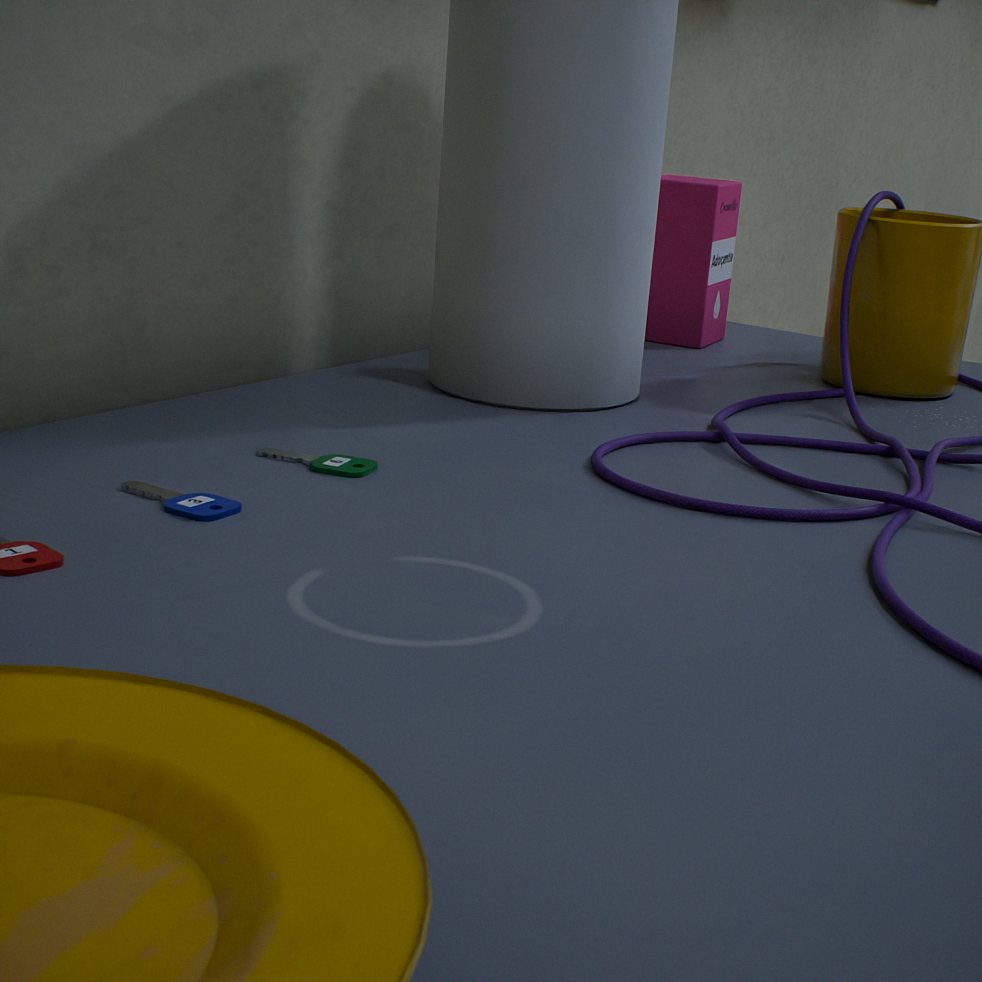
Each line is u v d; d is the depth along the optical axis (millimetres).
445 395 732
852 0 1269
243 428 641
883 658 435
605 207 690
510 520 540
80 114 614
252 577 463
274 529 510
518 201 685
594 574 488
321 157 745
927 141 1513
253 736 321
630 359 729
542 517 546
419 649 416
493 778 344
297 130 726
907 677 422
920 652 441
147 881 283
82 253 631
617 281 706
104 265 642
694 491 595
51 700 332
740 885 306
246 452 604
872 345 793
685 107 1058
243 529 508
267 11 691
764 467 627
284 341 752
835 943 288
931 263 774
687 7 1028
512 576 481
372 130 773
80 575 454
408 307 833
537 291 695
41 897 275
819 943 288
